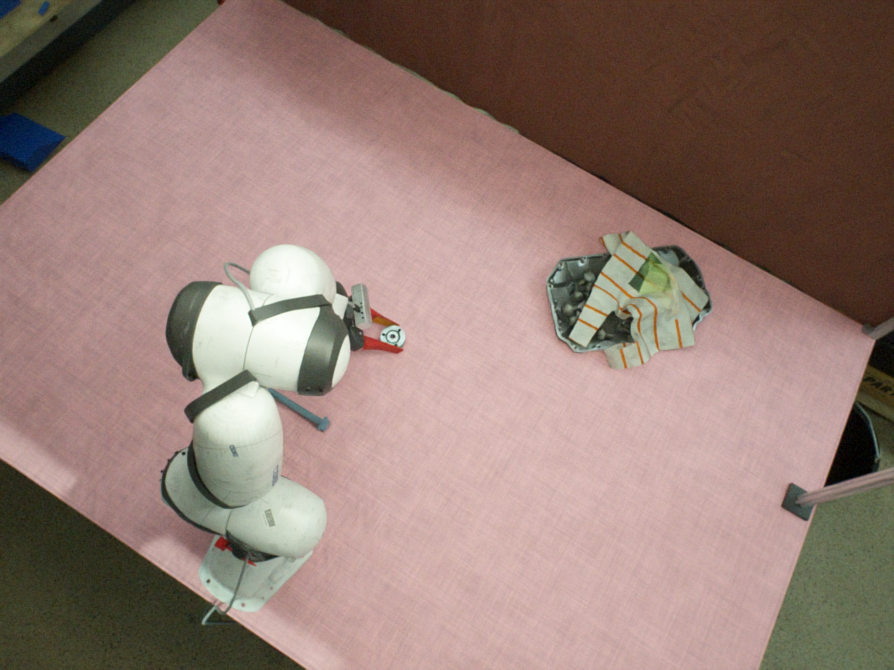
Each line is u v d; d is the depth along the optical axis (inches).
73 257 59.73
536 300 63.13
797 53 48.76
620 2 52.92
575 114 64.46
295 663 75.44
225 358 31.14
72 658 73.29
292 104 68.65
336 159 66.69
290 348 31.10
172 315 31.11
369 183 66.04
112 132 65.07
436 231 64.80
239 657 75.06
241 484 33.85
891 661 82.55
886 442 93.70
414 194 66.13
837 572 86.01
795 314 65.64
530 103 66.40
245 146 66.11
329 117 68.54
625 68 57.23
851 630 83.44
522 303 62.85
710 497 57.71
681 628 53.38
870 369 85.15
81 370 55.99
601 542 55.26
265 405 31.99
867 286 62.14
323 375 31.50
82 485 52.58
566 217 67.04
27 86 99.79
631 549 55.31
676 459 58.68
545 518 55.51
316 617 50.82
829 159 53.86
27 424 53.88
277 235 62.77
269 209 63.73
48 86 101.00
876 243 57.67
